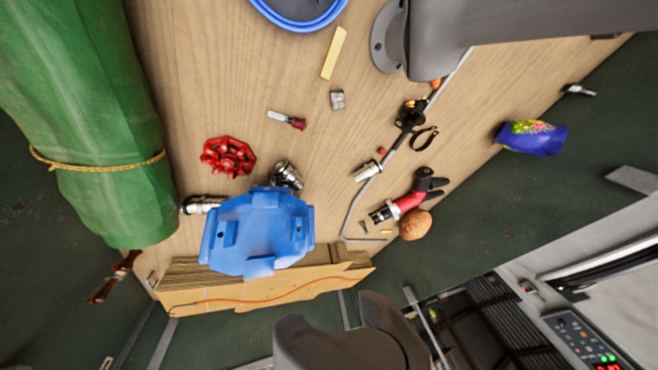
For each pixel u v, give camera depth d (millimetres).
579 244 441
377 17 232
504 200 532
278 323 125
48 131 153
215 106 261
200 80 234
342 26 235
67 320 320
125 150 194
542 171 470
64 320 314
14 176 204
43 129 150
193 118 264
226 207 262
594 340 839
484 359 2267
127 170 210
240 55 227
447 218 680
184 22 192
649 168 330
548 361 2204
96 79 148
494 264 518
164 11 182
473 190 619
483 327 2739
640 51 365
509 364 2381
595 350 829
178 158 301
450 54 171
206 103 255
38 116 143
